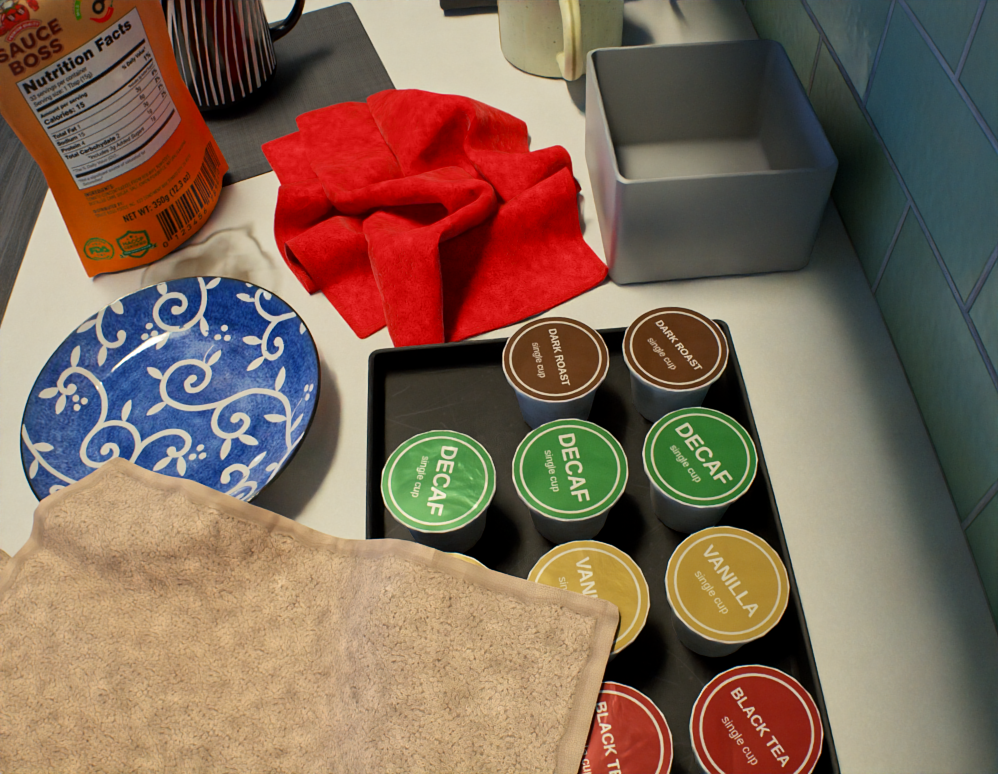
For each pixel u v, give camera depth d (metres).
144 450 0.445
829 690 0.366
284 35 0.628
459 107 0.538
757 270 0.501
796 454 0.435
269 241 0.544
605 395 0.458
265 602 0.401
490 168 0.529
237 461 0.438
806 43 0.548
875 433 0.439
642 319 0.431
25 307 0.525
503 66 0.636
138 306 0.486
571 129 0.589
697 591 0.349
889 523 0.410
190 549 0.392
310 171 0.576
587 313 0.495
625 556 0.359
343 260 0.506
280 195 0.524
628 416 0.450
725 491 0.374
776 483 0.427
